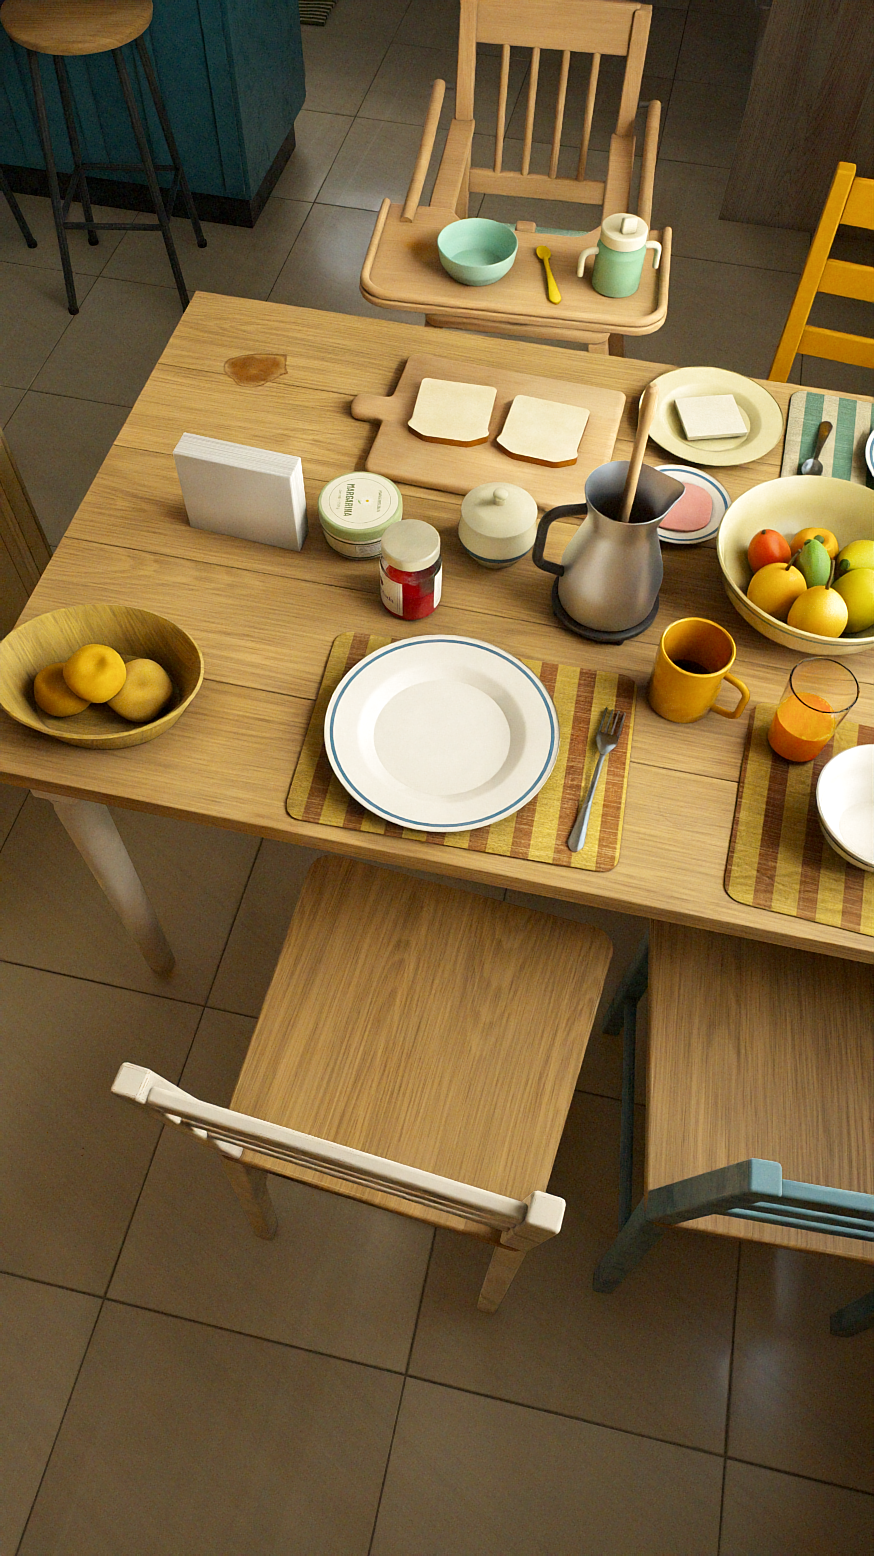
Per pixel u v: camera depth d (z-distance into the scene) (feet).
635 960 5.146
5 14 7.503
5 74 8.949
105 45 7.411
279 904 6.358
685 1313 5.277
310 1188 5.545
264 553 4.501
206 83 8.677
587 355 5.185
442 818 3.785
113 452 4.794
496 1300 4.952
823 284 5.659
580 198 6.529
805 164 9.401
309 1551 4.763
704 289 9.429
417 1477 4.911
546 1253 5.405
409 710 4.074
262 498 4.297
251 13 8.640
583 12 5.785
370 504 4.391
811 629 4.058
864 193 5.291
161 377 5.055
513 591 4.417
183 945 6.217
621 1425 5.029
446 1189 2.827
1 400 8.554
